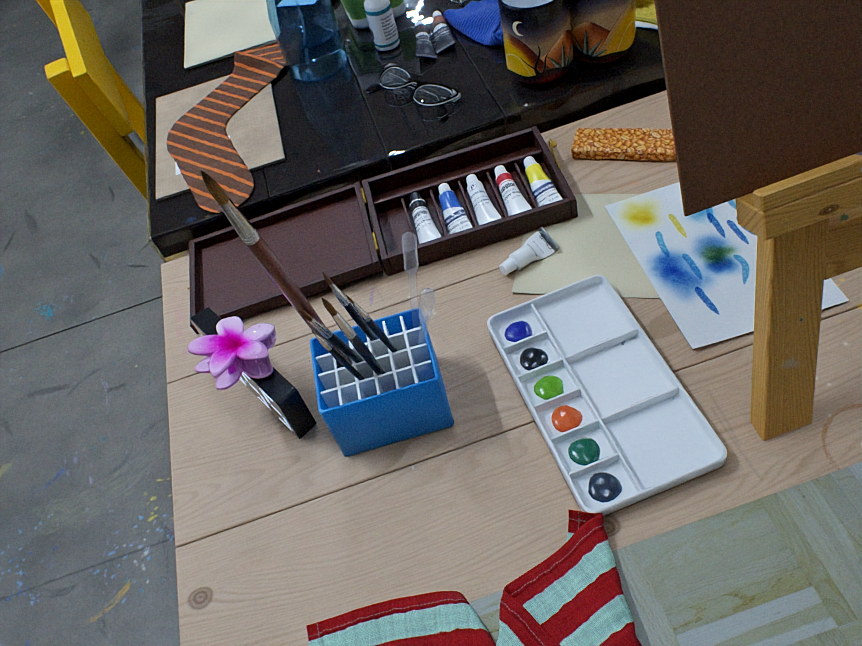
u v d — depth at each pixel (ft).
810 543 1.872
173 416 2.537
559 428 2.191
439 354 2.474
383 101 3.293
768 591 1.823
